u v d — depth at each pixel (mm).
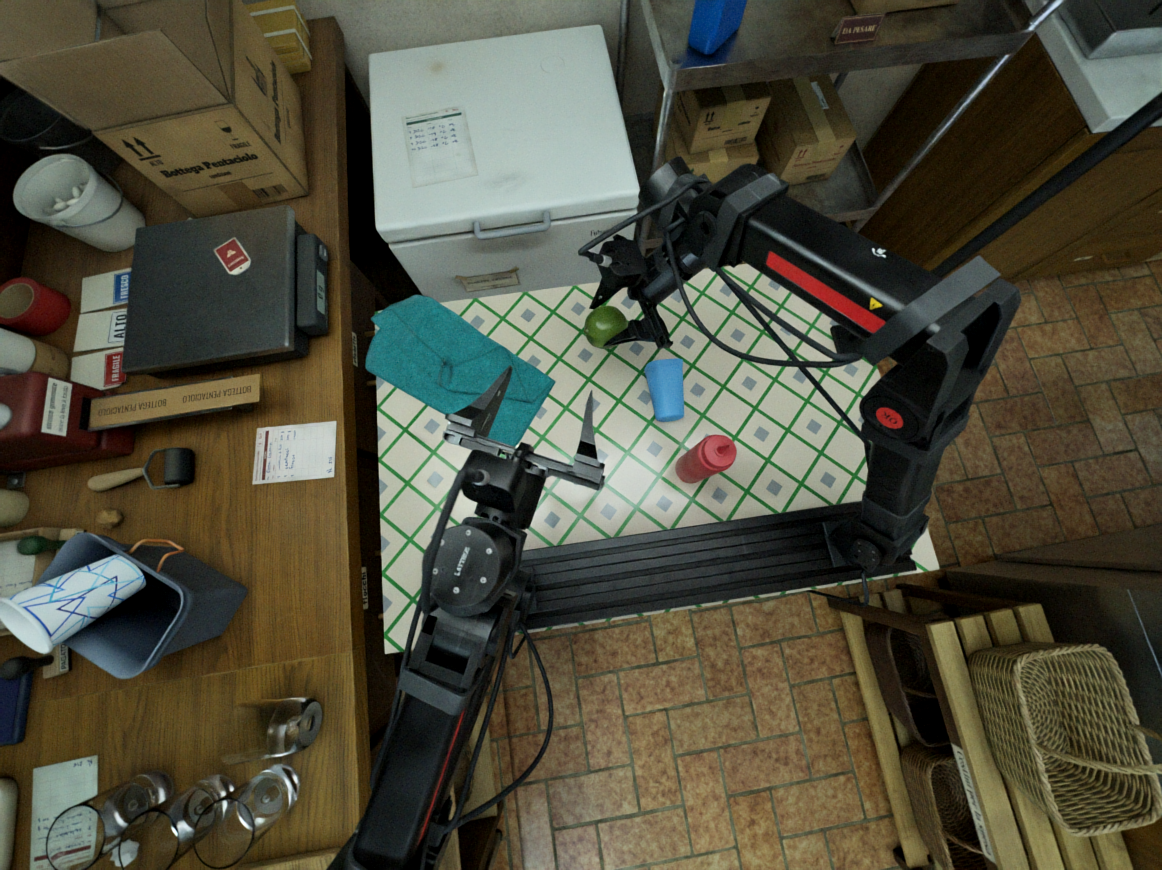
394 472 707
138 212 817
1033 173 1057
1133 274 1820
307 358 764
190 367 720
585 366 749
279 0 893
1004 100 1091
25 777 613
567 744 1417
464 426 399
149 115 644
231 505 705
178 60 581
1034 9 990
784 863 1339
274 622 663
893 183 1096
